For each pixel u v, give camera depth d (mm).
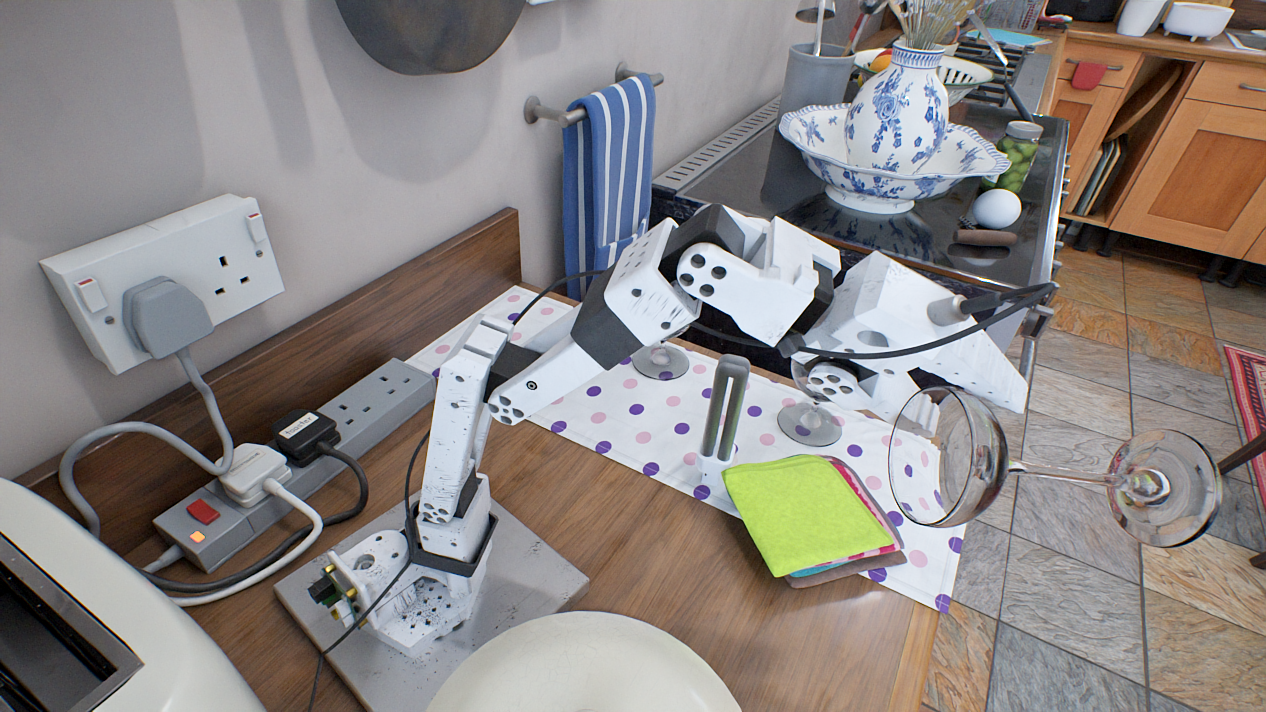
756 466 610
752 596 544
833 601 544
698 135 1341
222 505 559
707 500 623
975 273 959
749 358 1235
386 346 735
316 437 594
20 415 463
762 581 556
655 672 361
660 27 1049
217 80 497
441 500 408
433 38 573
